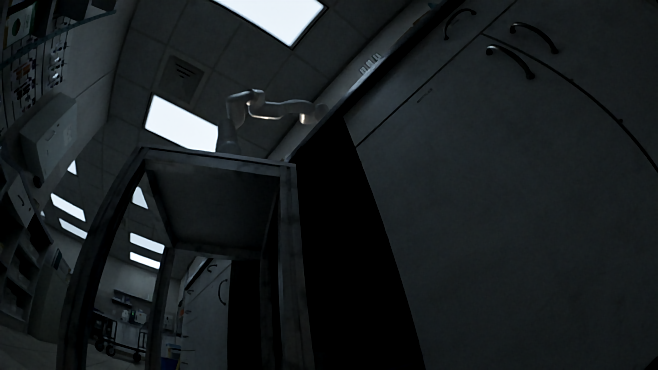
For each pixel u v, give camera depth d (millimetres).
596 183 124
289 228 432
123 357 2553
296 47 2026
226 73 2101
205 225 679
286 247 393
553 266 147
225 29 1760
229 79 2162
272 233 682
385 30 1888
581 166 145
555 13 173
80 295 188
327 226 1014
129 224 3683
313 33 1934
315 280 1111
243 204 626
